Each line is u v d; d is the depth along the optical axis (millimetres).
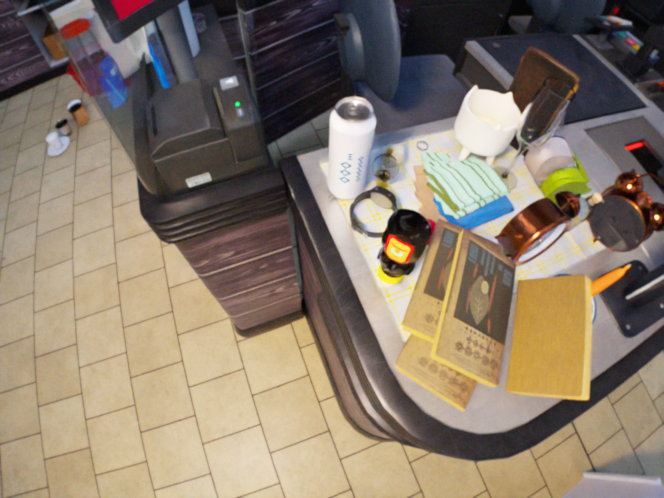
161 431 1138
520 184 634
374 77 830
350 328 500
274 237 791
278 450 1129
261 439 1144
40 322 1296
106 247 1470
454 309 409
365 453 1131
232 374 1243
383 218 589
